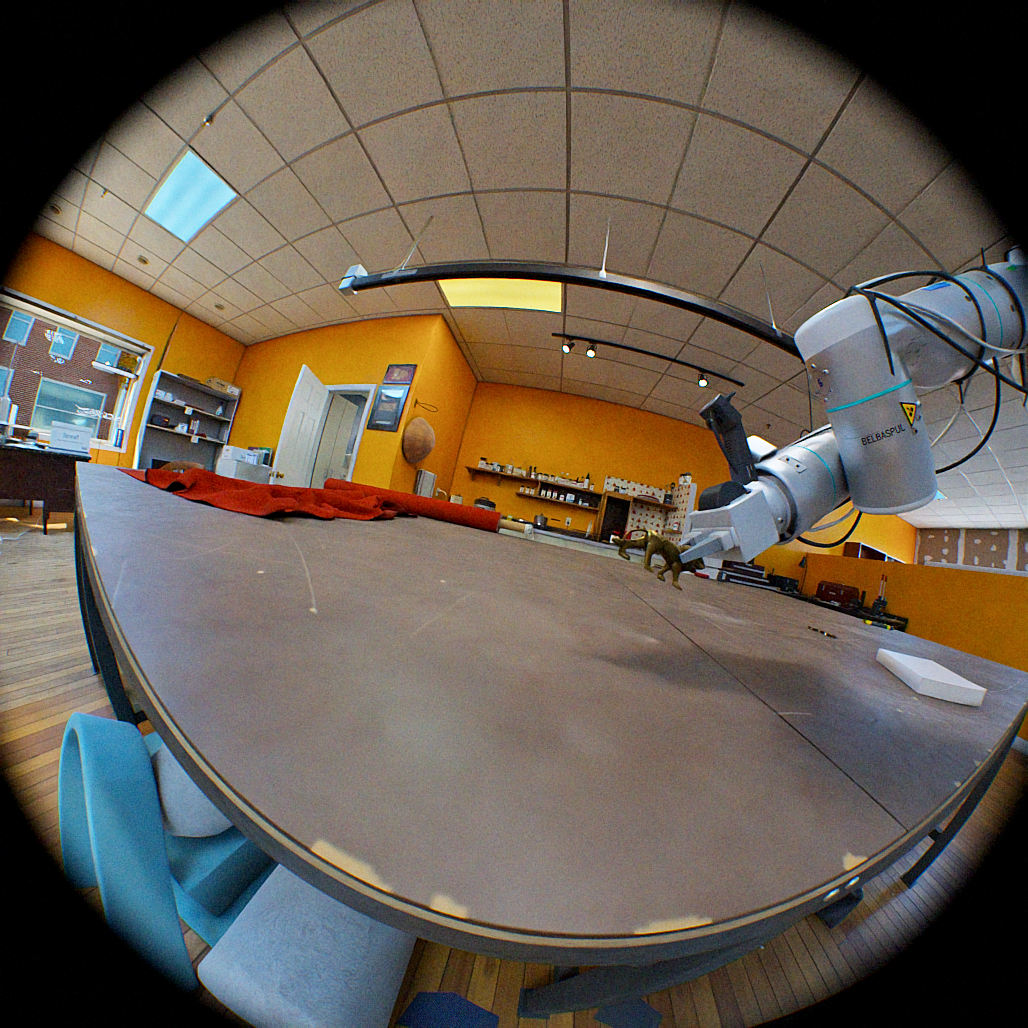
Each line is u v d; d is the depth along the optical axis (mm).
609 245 1257
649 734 132
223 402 2678
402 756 91
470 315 2343
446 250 1500
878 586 1785
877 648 297
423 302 2172
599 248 1304
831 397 151
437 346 2512
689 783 90
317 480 2788
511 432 3835
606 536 3656
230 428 2789
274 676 105
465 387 3539
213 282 1297
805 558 3253
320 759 73
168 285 1008
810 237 557
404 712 120
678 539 3071
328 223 1093
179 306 1410
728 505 211
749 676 215
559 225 1182
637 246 1198
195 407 2088
